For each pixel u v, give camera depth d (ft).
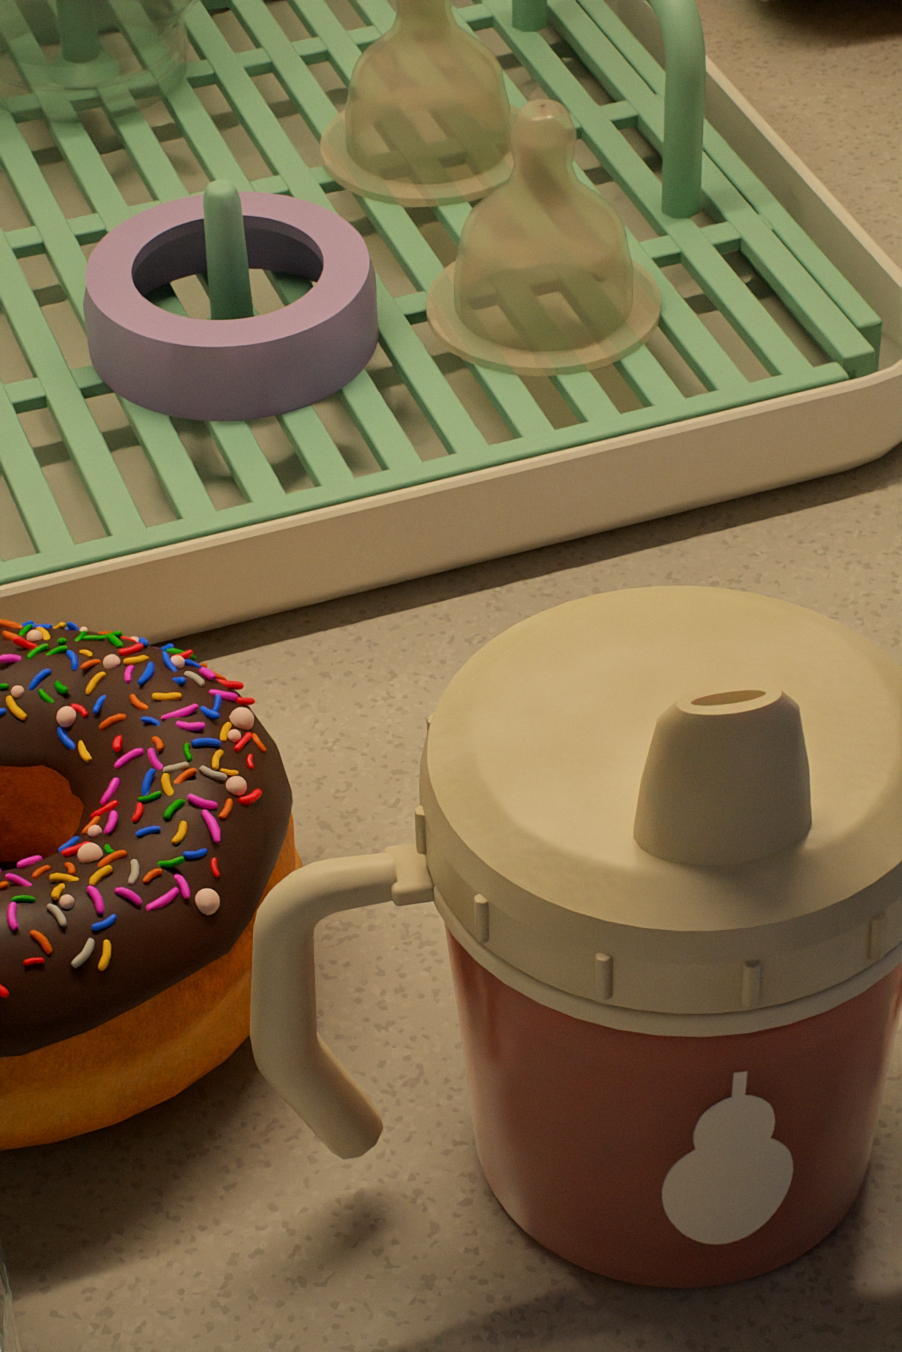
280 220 1.990
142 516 1.926
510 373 1.941
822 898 1.266
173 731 1.544
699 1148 1.359
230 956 1.493
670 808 1.253
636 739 1.324
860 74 2.357
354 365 1.937
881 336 2.031
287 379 1.901
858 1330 1.430
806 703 1.342
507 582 1.878
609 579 1.877
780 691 1.239
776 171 2.138
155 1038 1.464
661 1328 1.433
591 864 1.272
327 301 1.913
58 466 1.971
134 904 1.458
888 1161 1.508
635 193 2.111
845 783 1.303
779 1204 1.407
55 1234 1.488
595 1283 1.455
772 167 2.143
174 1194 1.505
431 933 1.640
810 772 1.307
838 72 2.361
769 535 1.907
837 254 2.071
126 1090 1.483
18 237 2.089
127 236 1.979
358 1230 1.483
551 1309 1.443
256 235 2.029
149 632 1.817
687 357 1.960
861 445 1.931
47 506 1.845
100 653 1.603
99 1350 1.433
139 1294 1.458
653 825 1.263
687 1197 1.387
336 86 2.350
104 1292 1.459
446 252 2.160
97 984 1.436
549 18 2.331
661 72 2.239
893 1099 1.540
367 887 1.354
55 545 1.814
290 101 2.334
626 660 1.368
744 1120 1.348
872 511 1.923
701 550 1.897
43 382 1.949
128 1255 1.476
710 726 1.230
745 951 1.262
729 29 2.420
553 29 2.410
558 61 2.257
